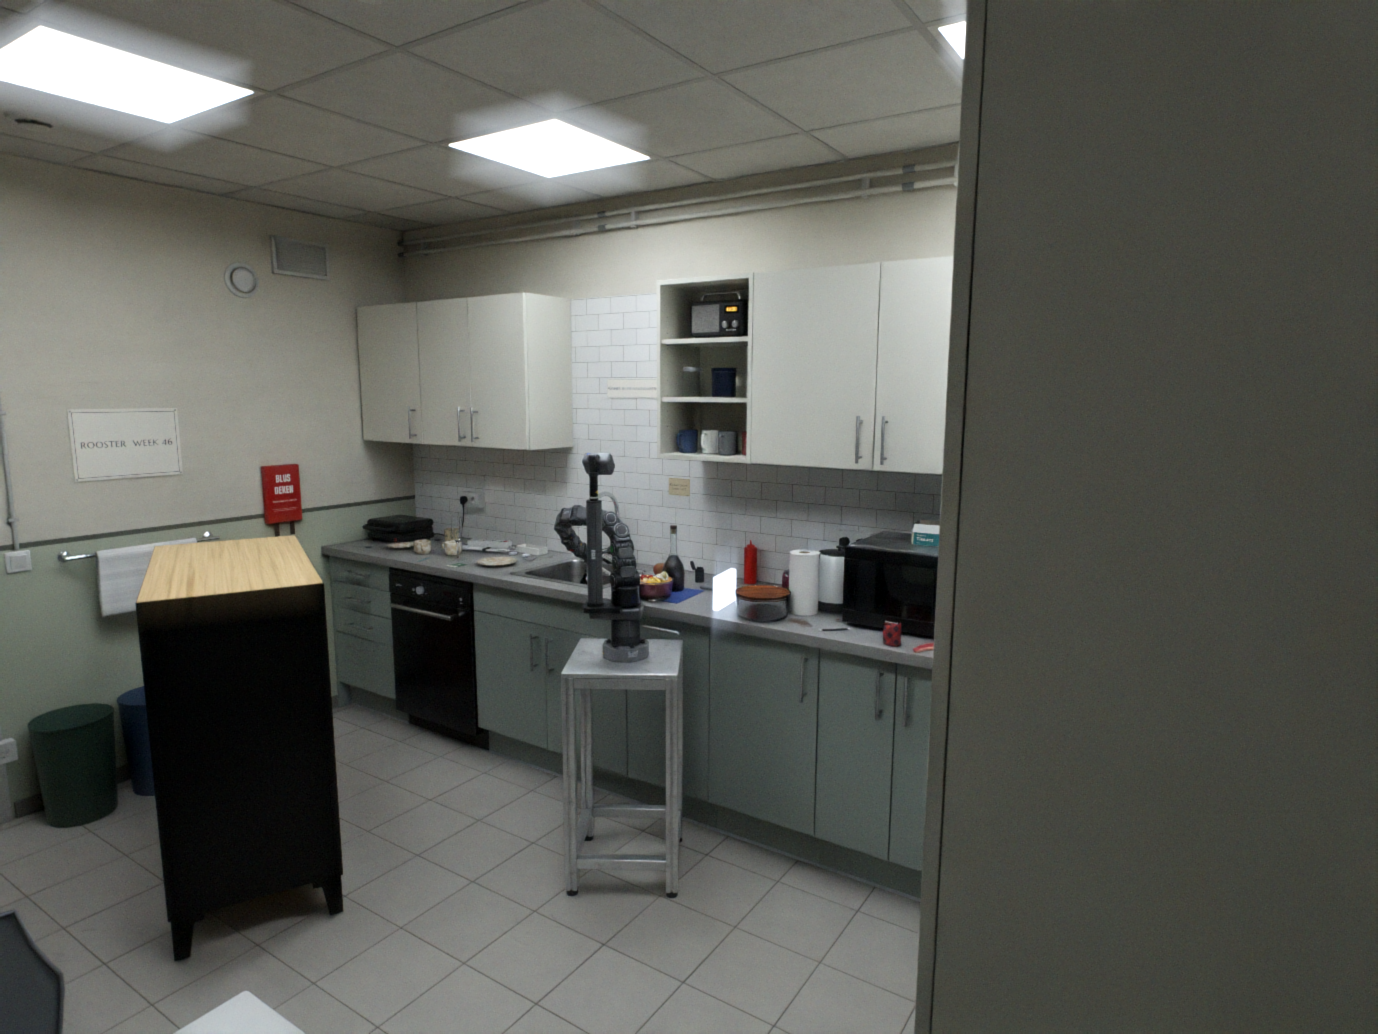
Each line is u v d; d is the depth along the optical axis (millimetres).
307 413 4212
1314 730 662
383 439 4389
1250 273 648
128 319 3498
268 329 4005
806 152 3039
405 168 3285
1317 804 667
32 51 2168
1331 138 611
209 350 3784
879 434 2865
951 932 856
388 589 4118
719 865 3009
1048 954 803
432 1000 2336
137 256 3506
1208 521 684
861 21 1965
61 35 2069
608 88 2408
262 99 2509
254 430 3991
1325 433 634
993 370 763
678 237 3603
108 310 3433
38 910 2729
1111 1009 777
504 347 3811
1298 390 640
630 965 2482
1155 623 715
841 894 2840
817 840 2994
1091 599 741
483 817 3339
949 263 2663
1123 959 765
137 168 3308
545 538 4264
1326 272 622
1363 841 653
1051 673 769
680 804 3129
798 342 2991
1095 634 743
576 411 4039
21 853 3064
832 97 2473
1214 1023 729
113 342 3458
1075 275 716
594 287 3894
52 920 2678
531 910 2742
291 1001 2329
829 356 2931
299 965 2475
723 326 3245
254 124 2752
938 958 868
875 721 2737
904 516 3185
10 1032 1462
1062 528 747
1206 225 660
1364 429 621
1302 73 615
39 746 3177
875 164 3087
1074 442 733
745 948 2561
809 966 2482
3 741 3241
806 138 2872
